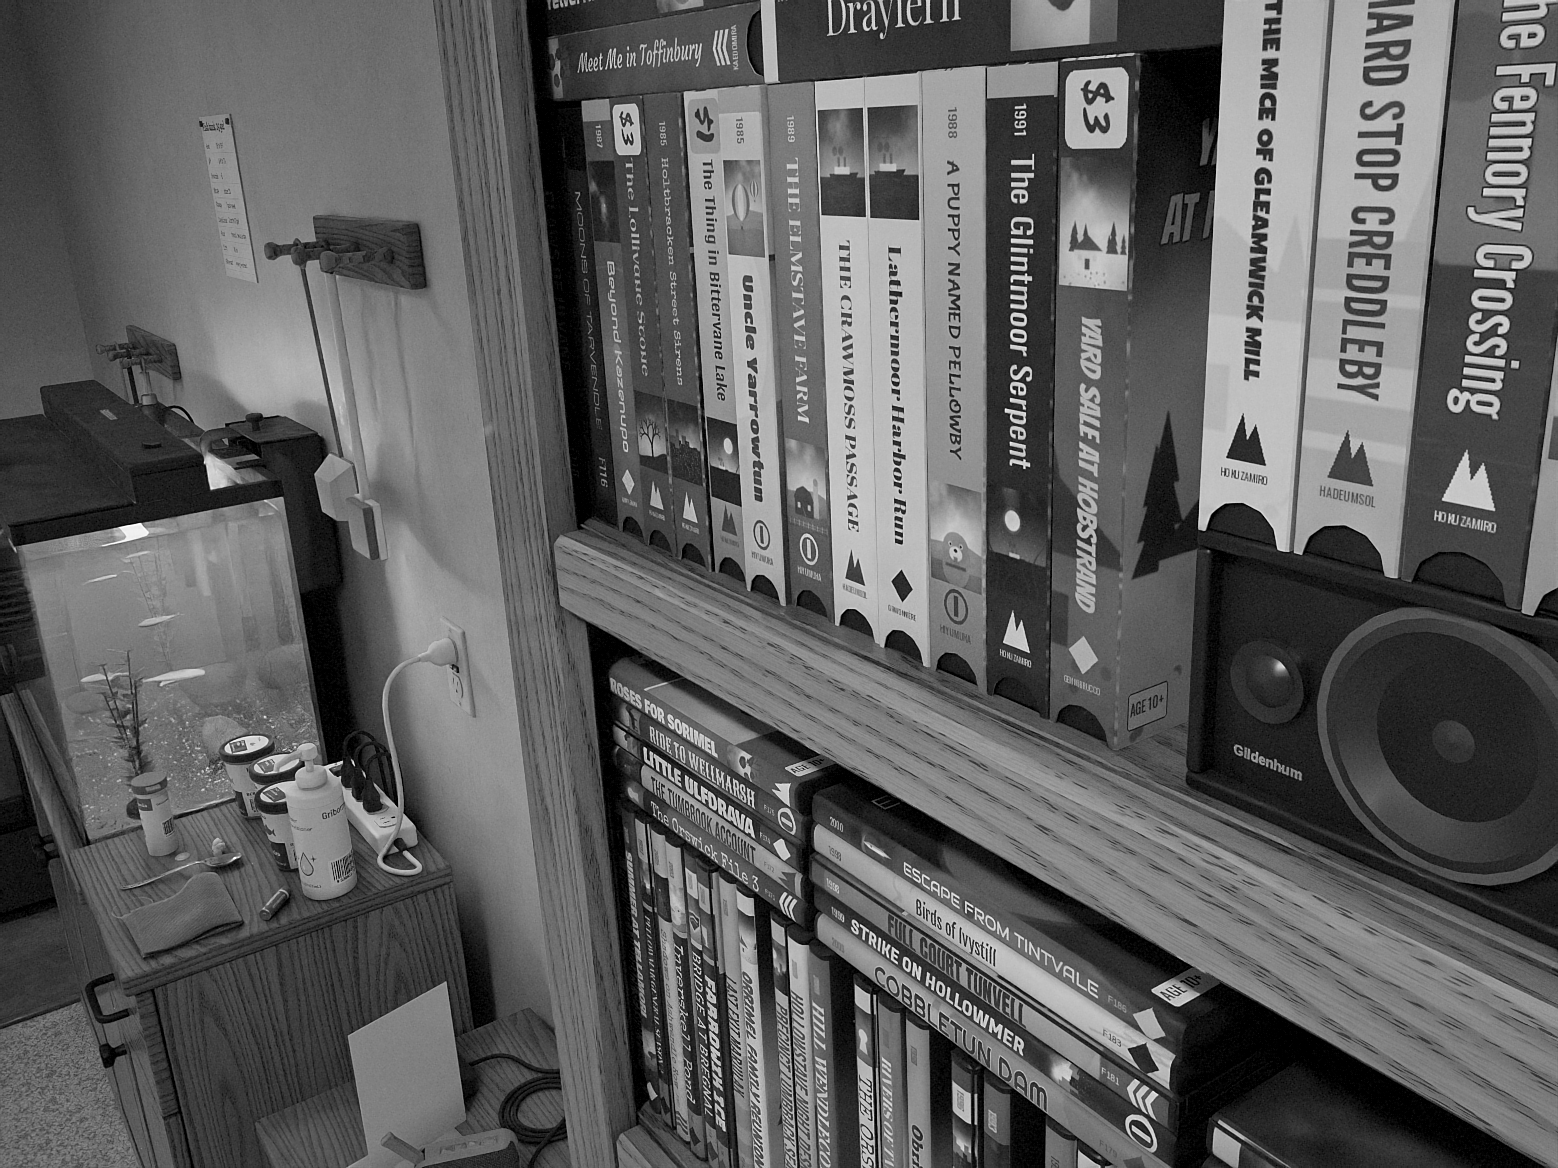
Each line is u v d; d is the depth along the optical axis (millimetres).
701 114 508
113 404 2116
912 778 442
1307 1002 328
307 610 2254
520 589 680
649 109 534
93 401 2150
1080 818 380
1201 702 365
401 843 1683
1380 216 294
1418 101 282
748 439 526
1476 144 274
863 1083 565
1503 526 287
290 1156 1457
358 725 2146
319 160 1698
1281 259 315
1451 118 277
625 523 637
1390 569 310
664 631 565
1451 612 301
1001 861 498
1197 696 366
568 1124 802
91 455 1965
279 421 2011
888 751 450
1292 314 316
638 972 736
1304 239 309
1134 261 356
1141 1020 419
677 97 516
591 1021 732
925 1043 525
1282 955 331
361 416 1786
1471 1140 394
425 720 1847
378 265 1546
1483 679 304
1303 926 324
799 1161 633
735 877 625
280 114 1788
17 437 2143
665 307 558
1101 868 377
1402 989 305
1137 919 370
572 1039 763
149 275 2720
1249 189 318
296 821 1570
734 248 505
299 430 1942
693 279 538
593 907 708
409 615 1803
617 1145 747
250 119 1906
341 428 1871
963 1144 511
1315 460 320
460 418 1496
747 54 479
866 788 556
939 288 419
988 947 478
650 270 560
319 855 1580
